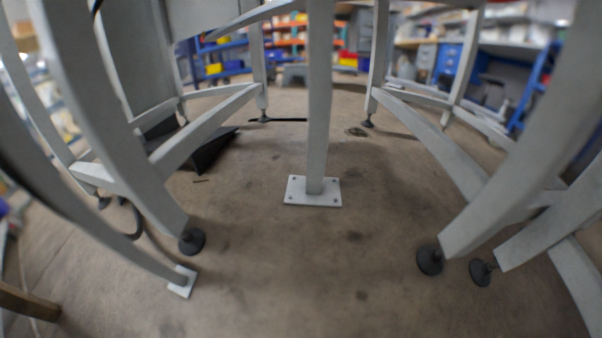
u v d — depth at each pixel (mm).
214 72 1508
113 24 268
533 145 53
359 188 405
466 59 368
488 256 183
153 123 644
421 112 972
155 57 545
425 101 558
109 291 164
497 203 97
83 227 74
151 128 640
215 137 519
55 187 51
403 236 283
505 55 596
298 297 217
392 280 217
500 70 775
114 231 109
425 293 181
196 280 231
